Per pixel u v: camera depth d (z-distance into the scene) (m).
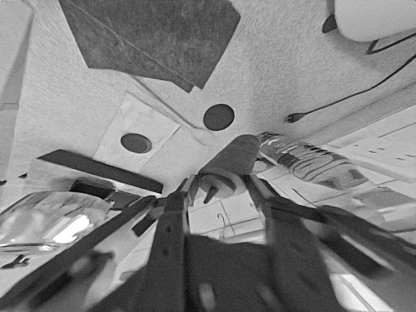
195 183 0.099
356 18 0.146
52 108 0.219
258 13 0.159
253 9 0.156
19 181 0.361
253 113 0.270
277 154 0.235
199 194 0.487
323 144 0.301
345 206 0.207
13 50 0.227
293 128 0.315
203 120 0.266
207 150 0.344
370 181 0.211
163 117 0.252
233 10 0.152
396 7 0.123
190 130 0.286
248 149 0.139
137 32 0.158
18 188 0.385
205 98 0.234
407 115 0.236
